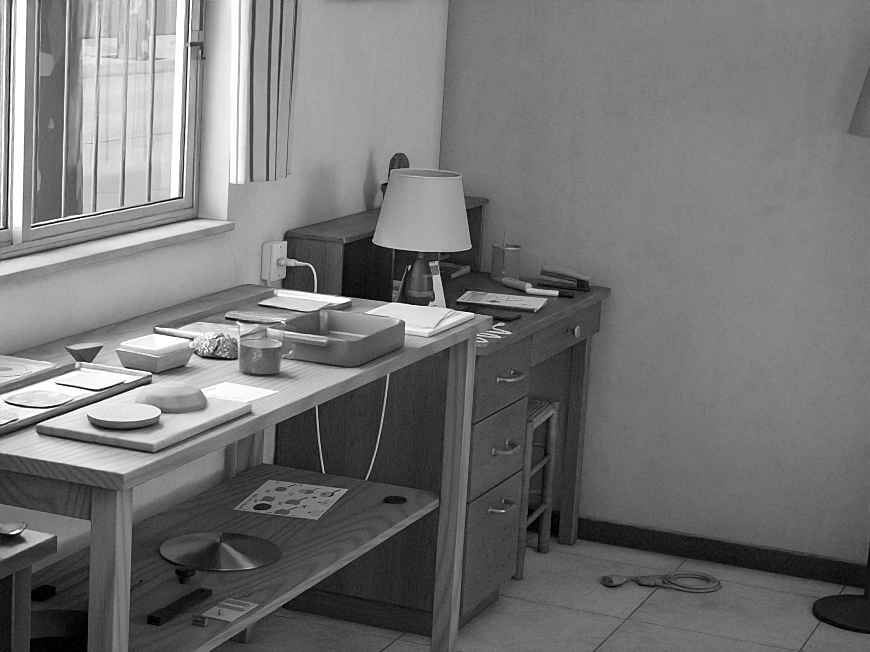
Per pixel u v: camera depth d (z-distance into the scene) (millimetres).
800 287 5448
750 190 5459
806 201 5405
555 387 5764
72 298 4032
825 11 5307
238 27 4336
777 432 5535
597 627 5065
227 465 4772
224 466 4758
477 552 4914
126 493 3109
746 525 5610
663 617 5170
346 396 4895
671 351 5615
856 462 5464
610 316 5667
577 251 5674
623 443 5711
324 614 5024
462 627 5005
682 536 5679
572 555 5649
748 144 5441
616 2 5519
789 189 5418
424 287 4859
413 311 4406
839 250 5392
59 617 3518
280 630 4906
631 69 5532
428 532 4867
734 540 5630
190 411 3391
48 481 3147
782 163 5414
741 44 5406
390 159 5281
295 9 4517
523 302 5242
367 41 5215
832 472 5493
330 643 4837
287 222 4908
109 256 4102
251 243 4742
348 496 4513
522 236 5730
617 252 5629
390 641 4875
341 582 4980
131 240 4241
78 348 3744
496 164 5726
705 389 5594
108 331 4084
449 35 5720
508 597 5254
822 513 5522
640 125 5547
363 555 4945
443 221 4765
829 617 5201
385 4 5292
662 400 5647
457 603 4602
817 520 5530
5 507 3900
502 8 5647
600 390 5713
